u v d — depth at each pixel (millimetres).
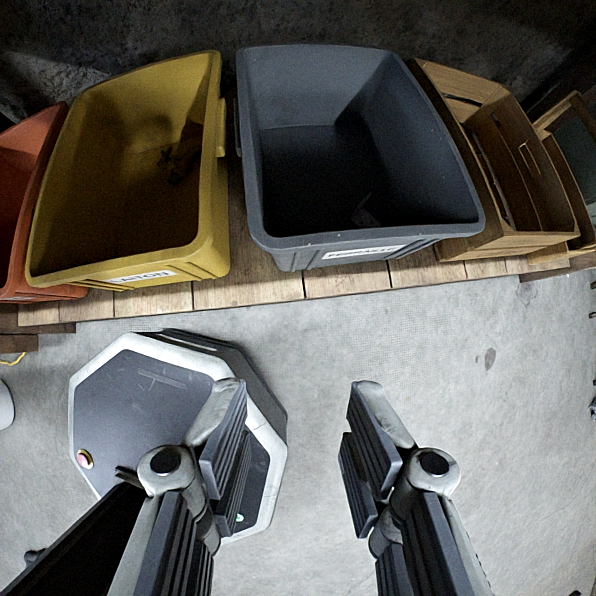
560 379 613
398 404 603
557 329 645
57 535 465
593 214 546
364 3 281
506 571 465
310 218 426
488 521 523
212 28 328
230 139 455
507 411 596
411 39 353
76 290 359
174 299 403
